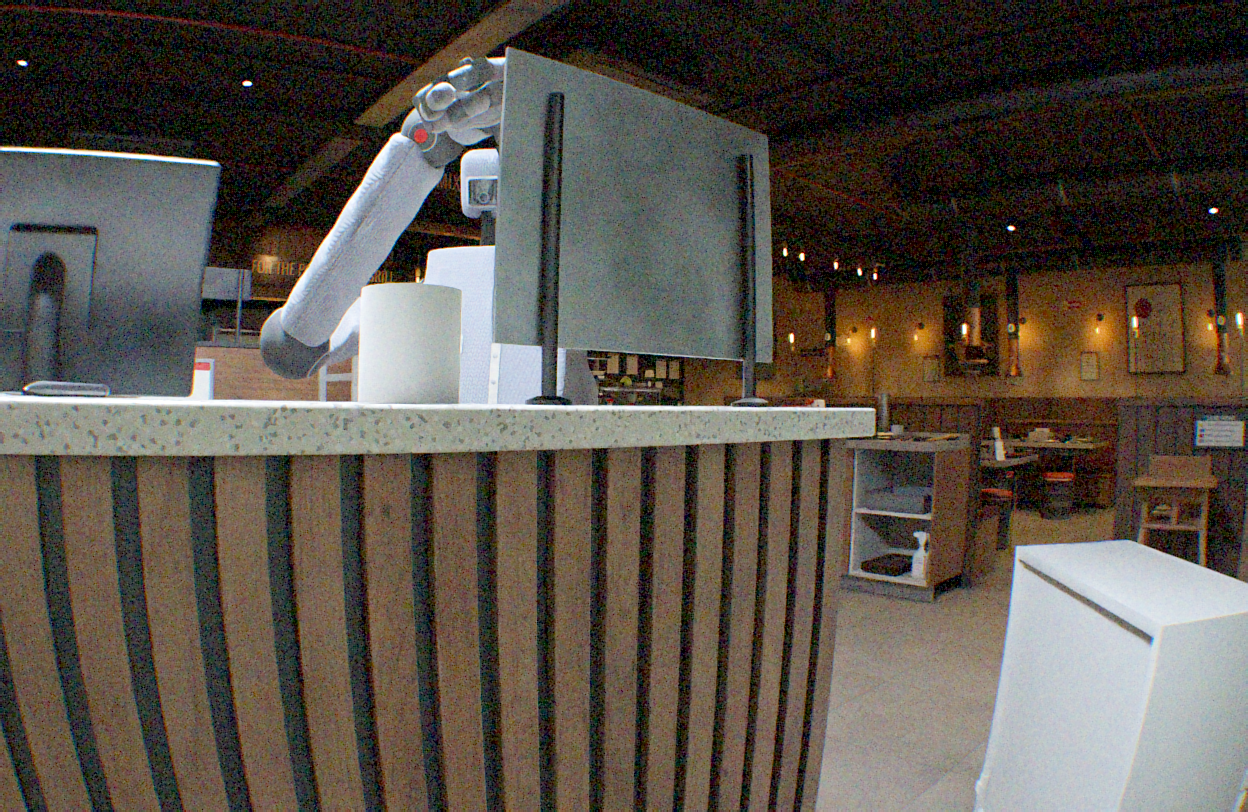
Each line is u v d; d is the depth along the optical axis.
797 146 4.463
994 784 1.569
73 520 0.346
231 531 0.412
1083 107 3.105
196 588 0.405
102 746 0.342
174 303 0.675
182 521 0.392
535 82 0.654
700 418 0.619
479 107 0.727
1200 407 3.064
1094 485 6.986
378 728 0.468
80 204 0.575
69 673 0.343
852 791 1.876
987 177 5.348
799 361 10.784
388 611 0.478
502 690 0.533
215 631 0.411
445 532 0.507
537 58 0.654
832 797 1.853
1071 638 1.284
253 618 0.417
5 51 2.783
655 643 0.630
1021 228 7.167
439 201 7.108
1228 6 2.108
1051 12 2.840
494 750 0.540
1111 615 1.118
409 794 0.479
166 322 0.677
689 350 0.775
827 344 9.299
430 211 7.493
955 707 2.407
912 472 4.492
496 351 1.599
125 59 3.315
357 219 0.995
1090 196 4.329
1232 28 2.267
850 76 3.716
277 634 0.438
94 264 0.606
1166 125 3.801
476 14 3.404
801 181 6.254
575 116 0.683
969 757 1.985
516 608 0.542
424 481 0.510
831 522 0.793
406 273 8.680
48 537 0.343
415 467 0.506
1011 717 1.552
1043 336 7.919
